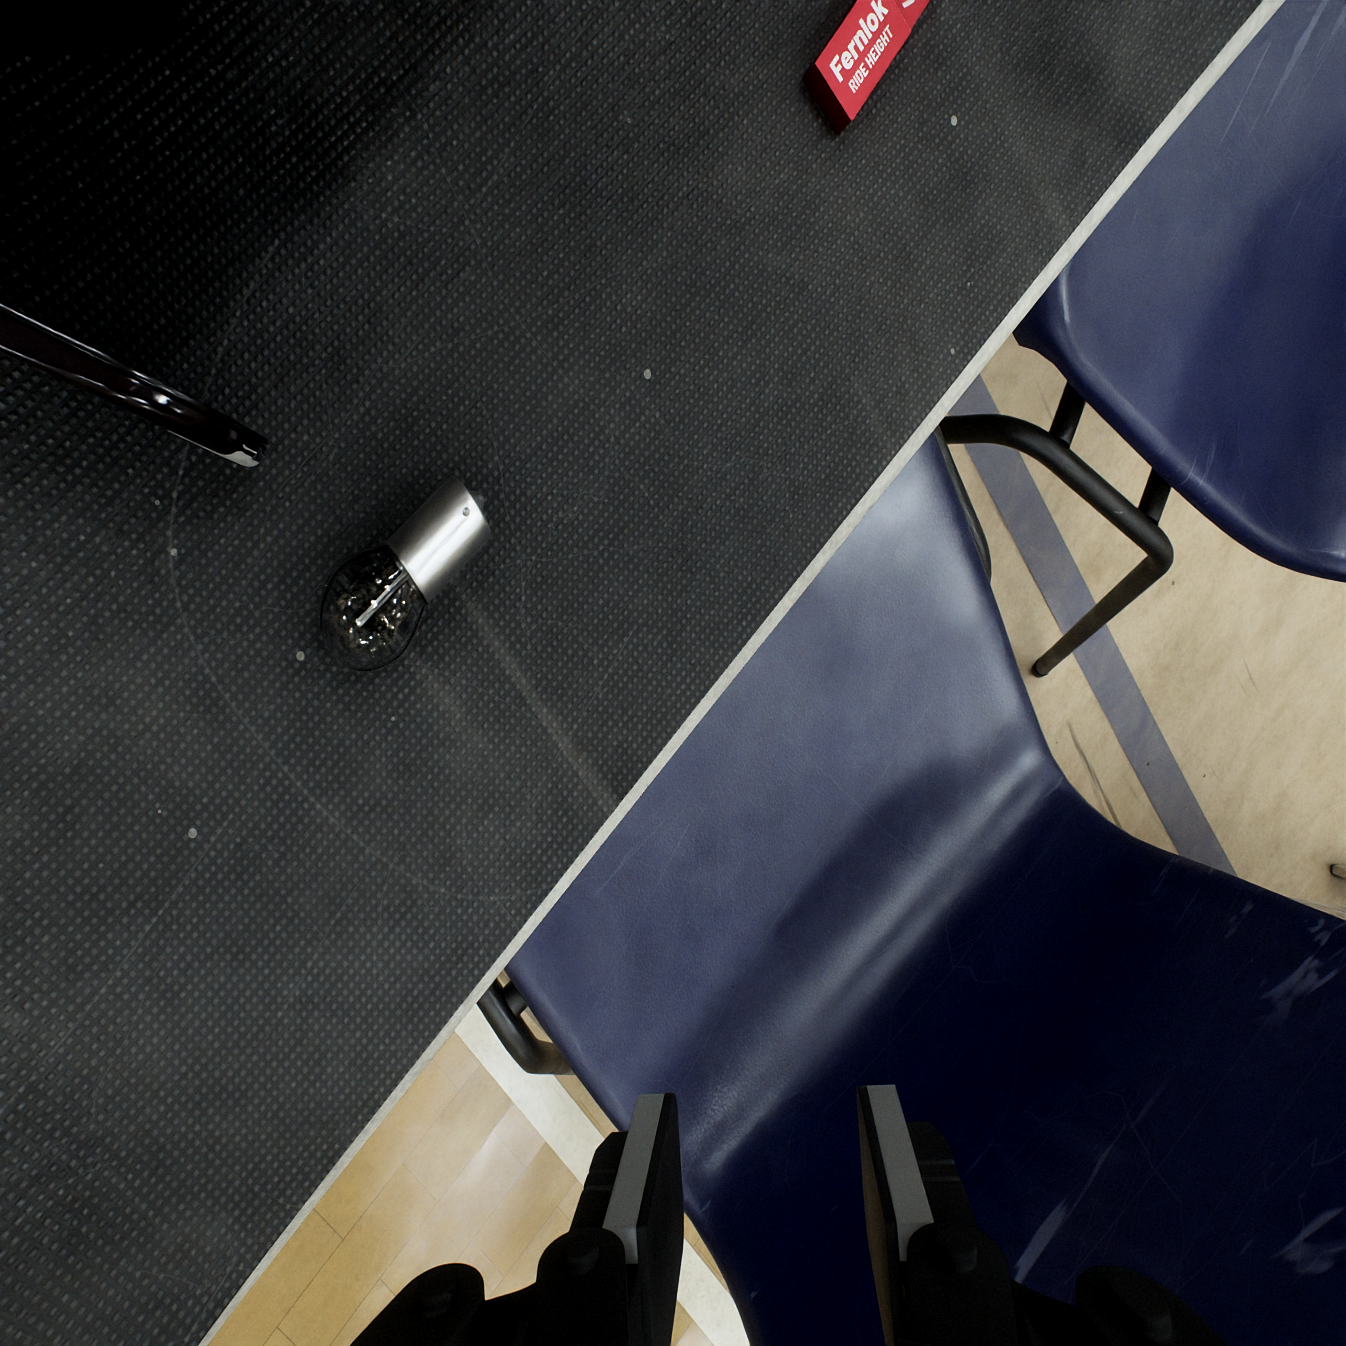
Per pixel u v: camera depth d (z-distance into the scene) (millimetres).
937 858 616
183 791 201
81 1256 203
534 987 526
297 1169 215
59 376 144
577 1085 1024
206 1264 211
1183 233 633
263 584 203
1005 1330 93
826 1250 510
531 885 228
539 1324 101
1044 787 619
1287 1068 451
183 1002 205
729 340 233
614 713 231
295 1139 215
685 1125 567
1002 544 1147
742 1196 551
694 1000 572
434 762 218
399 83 203
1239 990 479
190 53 191
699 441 233
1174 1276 426
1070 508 1175
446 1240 990
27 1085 197
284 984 211
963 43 247
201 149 192
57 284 187
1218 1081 461
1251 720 1303
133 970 201
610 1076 550
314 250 201
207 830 203
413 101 205
